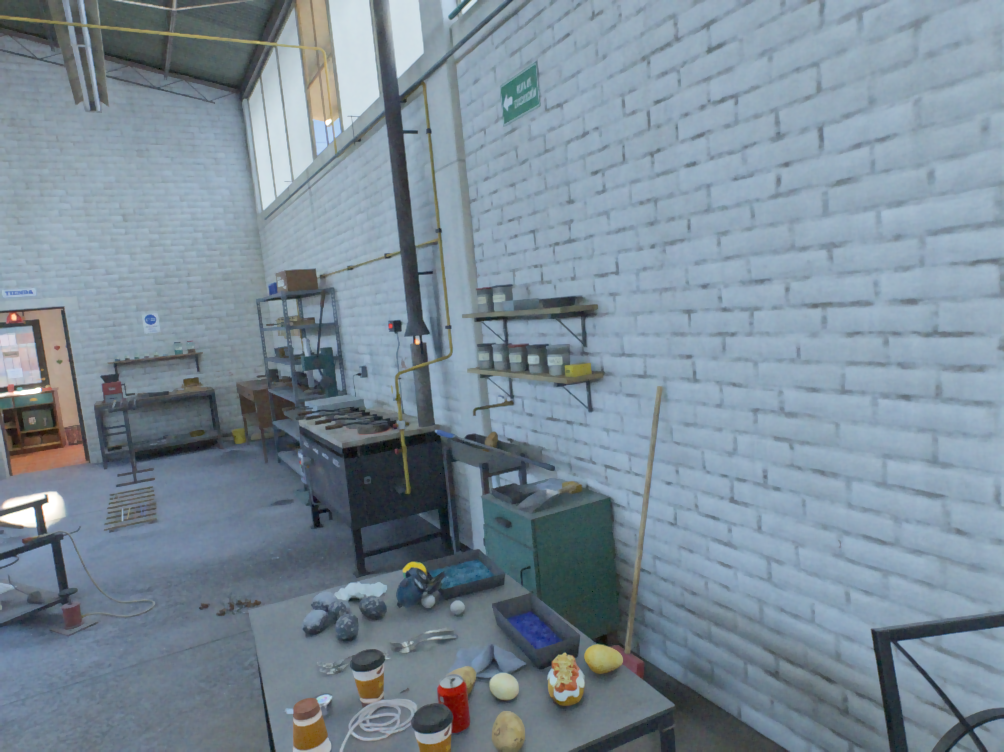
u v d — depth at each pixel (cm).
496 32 327.3
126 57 862.2
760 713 236.4
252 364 963.6
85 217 854.8
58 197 839.8
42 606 383.1
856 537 194.0
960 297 161.0
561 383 290.8
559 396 321.9
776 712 229.1
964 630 115.8
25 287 828.0
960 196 158.0
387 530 496.6
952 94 156.0
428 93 392.1
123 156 872.3
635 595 255.0
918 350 170.9
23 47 814.5
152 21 757.2
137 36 797.3
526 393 349.7
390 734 146.5
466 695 145.0
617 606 299.7
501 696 152.8
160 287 900.7
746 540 230.4
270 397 771.8
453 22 367.5
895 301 174.9
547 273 316.8
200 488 683.1
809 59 186.1
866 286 180.6
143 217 886.6
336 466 424.5
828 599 204.7
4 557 362.9
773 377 211.2
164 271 902.7
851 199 180.9
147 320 894.8
